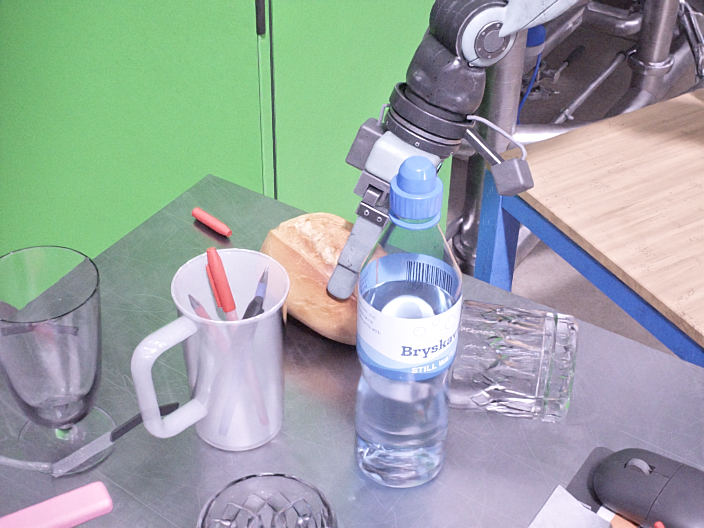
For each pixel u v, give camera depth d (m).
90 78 1.433
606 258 1.175
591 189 1.269
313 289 0.916
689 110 1.413
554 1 0.837
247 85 1.286
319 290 0.914
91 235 1.614
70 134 1.517
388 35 1.493
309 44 1.330
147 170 1.467
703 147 1.344
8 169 1.643
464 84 0.856
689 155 1.330
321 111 1.410
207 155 1.387
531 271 2.541
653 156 1.326
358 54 1.441
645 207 1.243
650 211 1.237
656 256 1.173
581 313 2.429
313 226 0.950
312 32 1.326
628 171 1.300
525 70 2.573
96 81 1.429
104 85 1.425
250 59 1.263
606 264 1.178
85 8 1.369
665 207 1.244
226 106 1.323
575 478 0.832
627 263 1.163
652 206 1.245
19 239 1.726
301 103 1.362
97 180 1.538
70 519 0.730
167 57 1.335
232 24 1.250
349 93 1.457
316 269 0.916
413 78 0.865
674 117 1.399
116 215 1.556
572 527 0.781
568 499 0.794
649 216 1.230
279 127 1.337
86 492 0.745
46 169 1.590
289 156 1.381
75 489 0.748
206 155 1.388
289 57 1.302
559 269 2.548
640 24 2.763
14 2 1.437
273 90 1.300
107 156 1.498
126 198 1.523
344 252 0.882
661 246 1.187
